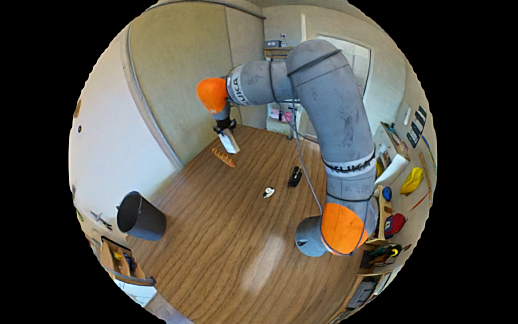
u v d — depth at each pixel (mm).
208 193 794
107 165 433
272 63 237
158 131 791
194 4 324
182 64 681
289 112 2111
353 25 483
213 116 495
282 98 292
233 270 449
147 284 438
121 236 515
